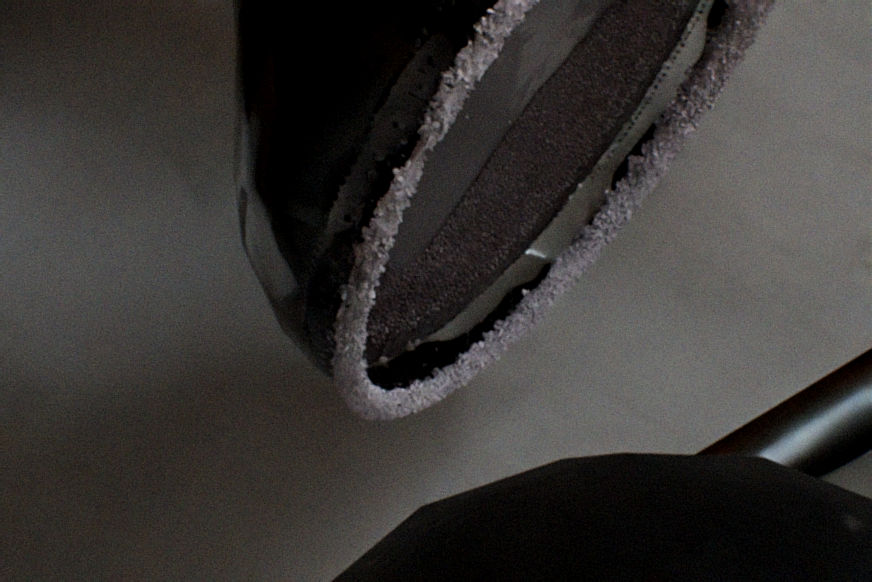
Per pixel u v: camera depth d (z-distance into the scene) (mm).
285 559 442
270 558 442
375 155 291
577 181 388
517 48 323
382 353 356
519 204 369
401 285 344
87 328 463
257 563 442
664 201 467
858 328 455
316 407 454
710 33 380
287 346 459
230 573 441
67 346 461
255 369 458
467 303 377
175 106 481
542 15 323
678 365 453
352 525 444
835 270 460
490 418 451
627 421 449
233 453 451
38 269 468
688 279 460
